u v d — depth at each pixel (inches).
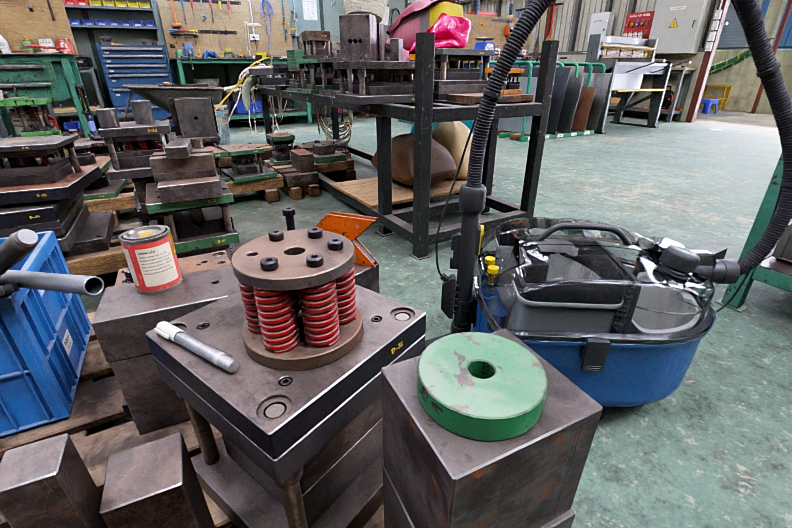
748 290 51.31
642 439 33.60
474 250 34.59
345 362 17.61
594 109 190.09
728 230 78.27
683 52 235.89
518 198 97.12
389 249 69.34
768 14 304.92
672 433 34.13
